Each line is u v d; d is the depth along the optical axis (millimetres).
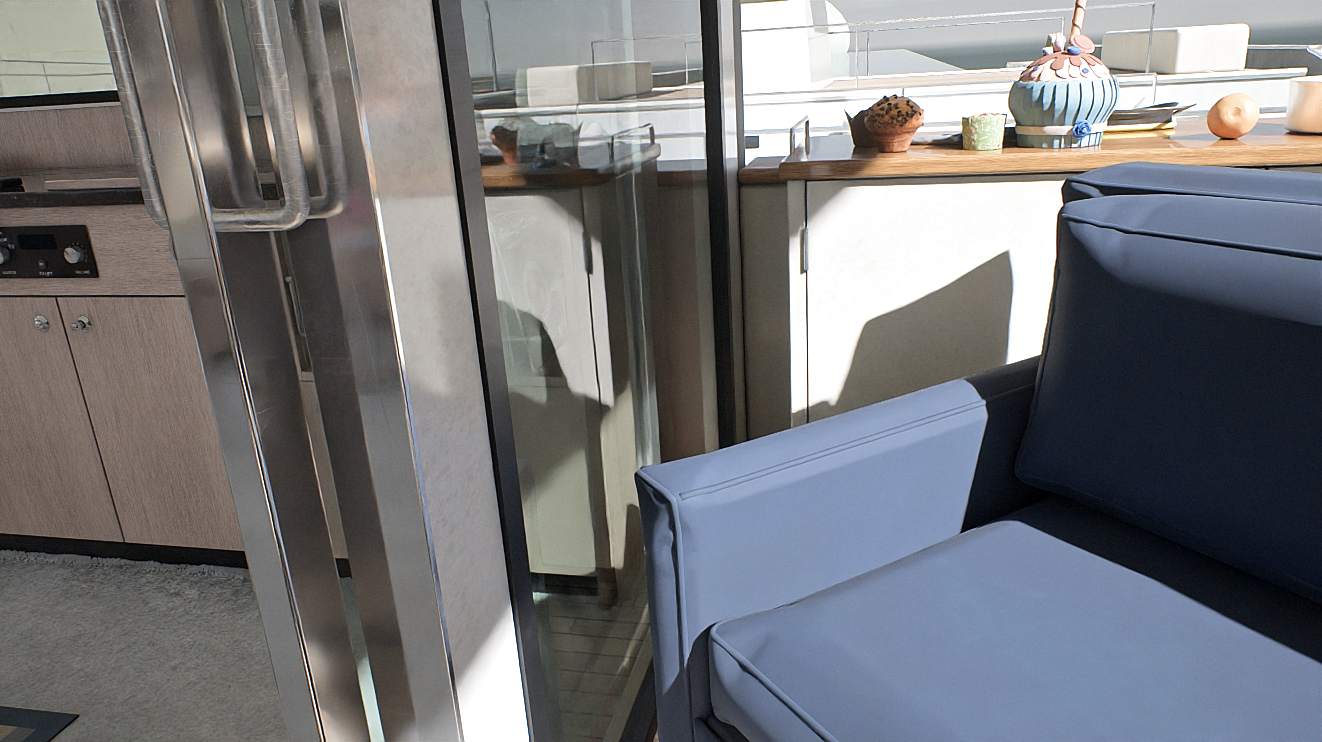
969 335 1521
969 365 1537
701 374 2127
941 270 1497
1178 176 1134
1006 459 1182
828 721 837
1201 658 841
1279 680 807
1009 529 1082
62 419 1949
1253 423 890
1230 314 901
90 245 1782
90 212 1760
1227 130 1395
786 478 1001
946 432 1111
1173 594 938
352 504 647
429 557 647
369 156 560
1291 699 783
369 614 677
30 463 2012
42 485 2025
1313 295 844
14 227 1805
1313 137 1374
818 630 917
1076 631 890
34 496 2042
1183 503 962
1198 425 936
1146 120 1603
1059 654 858
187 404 1860
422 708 696
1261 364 880
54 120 2296
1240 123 1383
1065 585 965
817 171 1475
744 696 916
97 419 1927
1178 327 946
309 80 549
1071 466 1078
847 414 1091
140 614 1914
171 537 1989
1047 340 1118
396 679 692
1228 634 872
